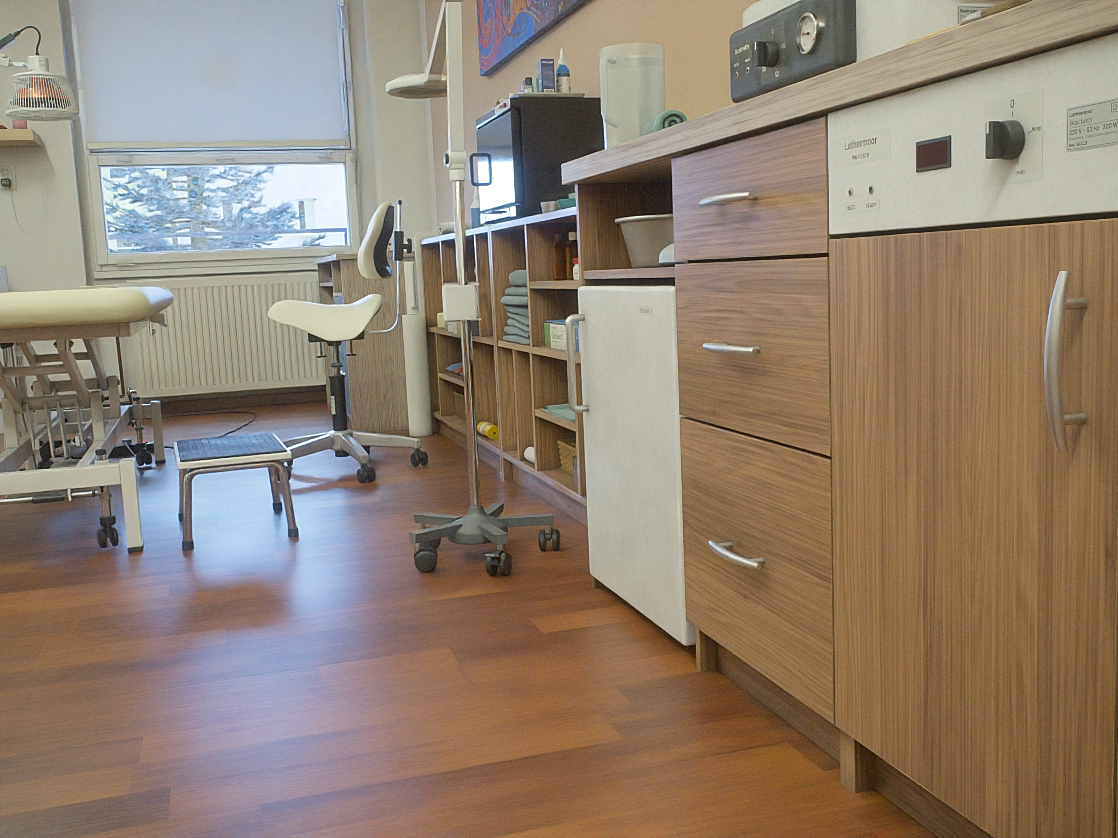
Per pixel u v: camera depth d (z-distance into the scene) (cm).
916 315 112.9
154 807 140.3
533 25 381.3
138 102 553.2
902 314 115.2
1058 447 91.7
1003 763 105.6
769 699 162.1
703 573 169.6
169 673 188.8
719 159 152.8
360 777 146.1
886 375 118.8
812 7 137.8
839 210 125.0
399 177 595.9
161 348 564.1
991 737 107.0
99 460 276.7
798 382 137.0
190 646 202.5
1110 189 87.4
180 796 143.0
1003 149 96.5
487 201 350.7
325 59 577.7
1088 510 92.4
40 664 196.4
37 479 268.4
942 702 114.0
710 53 261.5
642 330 187.0
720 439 159.9
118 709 173.7
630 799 136.7
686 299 167.3
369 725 163.0
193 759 154.1
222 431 497.7
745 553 155.1
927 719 116.8
